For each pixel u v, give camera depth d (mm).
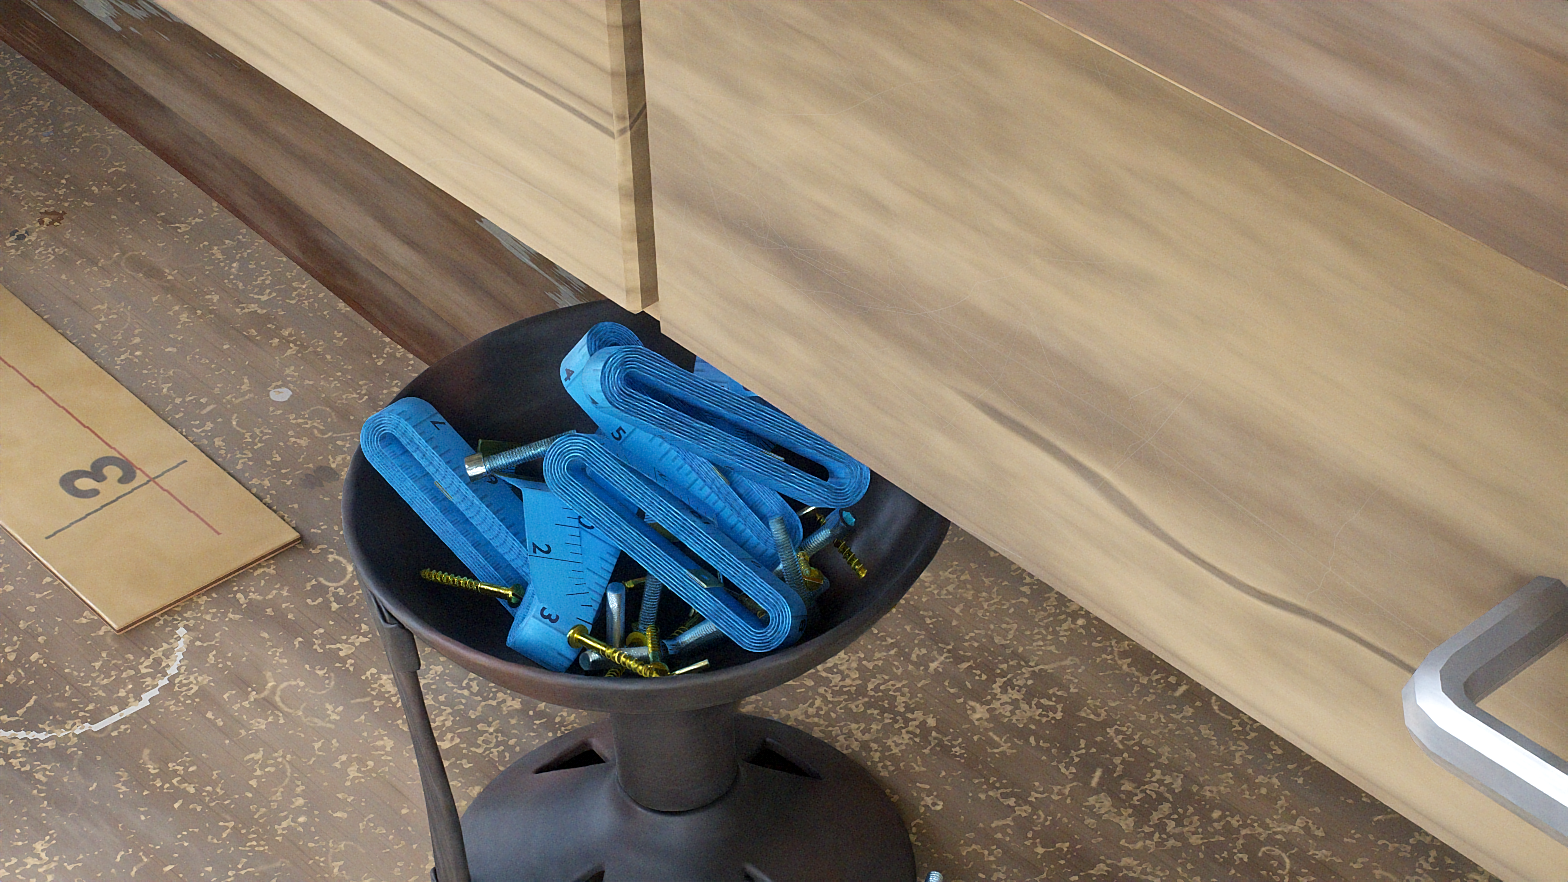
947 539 1451
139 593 1434
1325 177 539
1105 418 606
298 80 768
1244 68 477
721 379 1234
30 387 1541
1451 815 582
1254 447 579
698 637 1167
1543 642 534
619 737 1248
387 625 1160
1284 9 467
